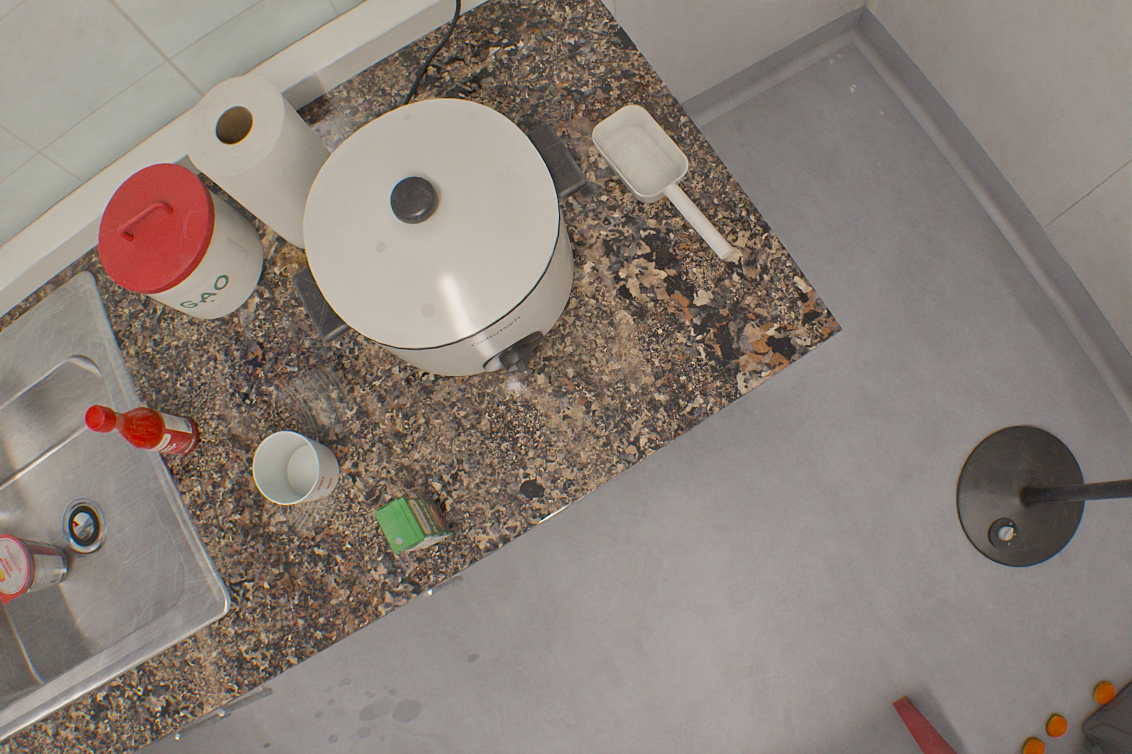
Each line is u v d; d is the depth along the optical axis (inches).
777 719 63.51
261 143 28.69
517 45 39.94
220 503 33.80
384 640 65.11
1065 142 61.10
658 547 67.60
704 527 68.06
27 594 38.28
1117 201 58.85
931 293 73.62
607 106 39.01
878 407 70.81
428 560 33.34
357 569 33.17
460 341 28.46
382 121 30.39
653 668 64.78
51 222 35.38
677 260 36.96
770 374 35.59
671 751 62.77
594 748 62.82
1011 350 72.16
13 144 30.44
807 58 79.79
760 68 76.20
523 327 31.51
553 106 39.01
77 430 40.93
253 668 31.80
